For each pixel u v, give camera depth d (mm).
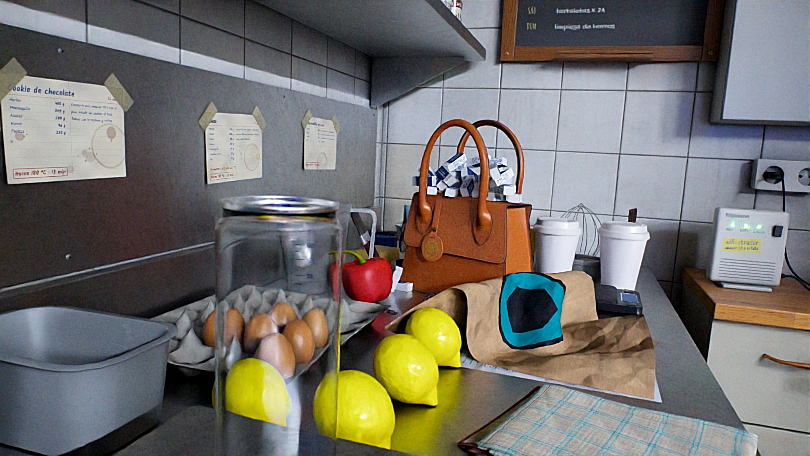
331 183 1222
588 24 1303
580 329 718
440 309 653
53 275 587
